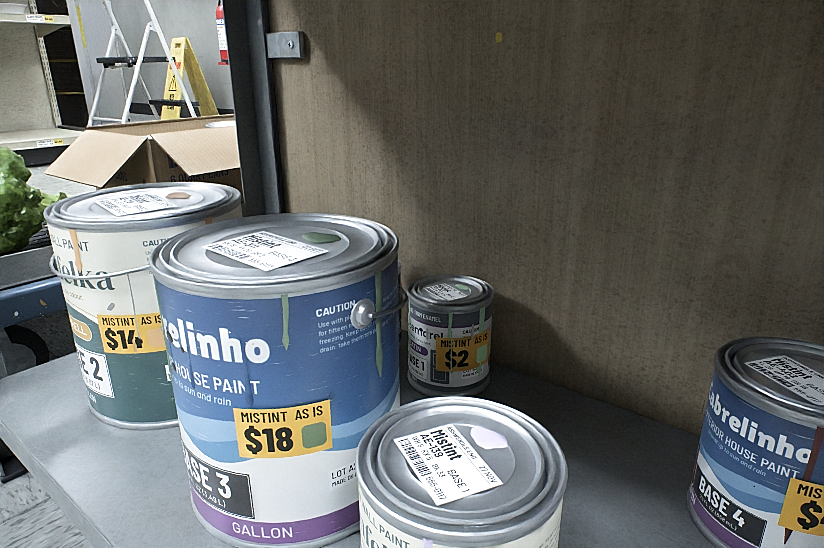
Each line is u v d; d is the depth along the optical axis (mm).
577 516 408
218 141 968
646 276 502
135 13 4825
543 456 295
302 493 366
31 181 2174
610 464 461
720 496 372
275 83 753
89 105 3080
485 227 599
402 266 694
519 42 519
